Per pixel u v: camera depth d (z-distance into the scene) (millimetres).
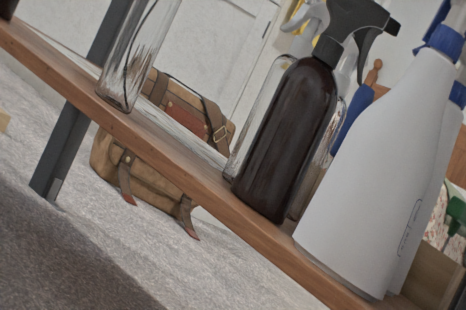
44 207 1504
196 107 2207
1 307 960
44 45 1147
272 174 882
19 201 1433
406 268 968
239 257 2387
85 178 2005
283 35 2546
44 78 935
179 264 1787
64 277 1208
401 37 6572
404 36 6562
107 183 2131
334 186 785
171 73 2611
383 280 782
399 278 962
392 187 766
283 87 894
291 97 883
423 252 1114
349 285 771
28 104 2508
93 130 2784
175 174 829
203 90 2543
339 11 898
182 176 824
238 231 783
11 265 1112
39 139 2092
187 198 2274
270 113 896
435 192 964
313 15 993
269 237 767
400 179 767
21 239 1244
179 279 1658
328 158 4432
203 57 2565
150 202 2235
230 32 2535
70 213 1586
